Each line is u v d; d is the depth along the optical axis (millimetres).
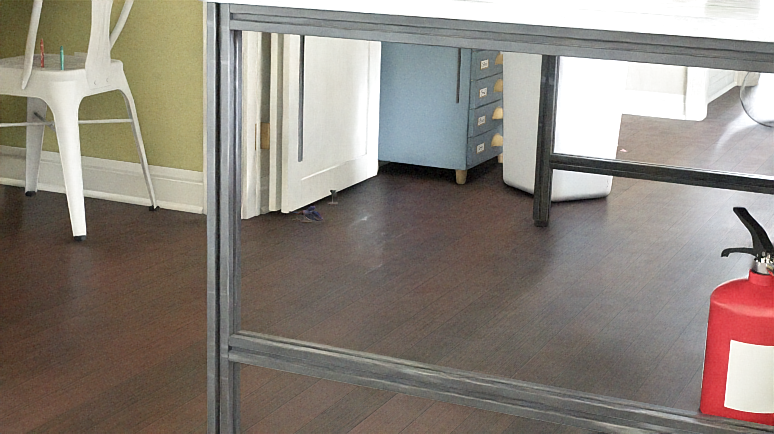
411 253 3592
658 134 5507
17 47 4149
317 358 2159
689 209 4198
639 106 5983
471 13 1918
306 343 2200
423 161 4489
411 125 4480
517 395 2025
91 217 3869
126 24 3957
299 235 3741
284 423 2431
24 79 3583
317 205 4099
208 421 2276
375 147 4458
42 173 4192
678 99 5906
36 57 3884
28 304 3062
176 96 3934
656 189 4470
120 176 4065
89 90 3668
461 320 3045
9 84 3628
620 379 2703
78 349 2779
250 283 3277
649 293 3296
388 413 2492
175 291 3194
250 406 2505
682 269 3518
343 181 4261
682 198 4348
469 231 3843
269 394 2567
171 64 3919
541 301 3205
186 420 2430
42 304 3065
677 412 1954
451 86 4389
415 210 4074
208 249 2202
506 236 3800
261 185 3968
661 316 3118
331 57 4086
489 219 3990
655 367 2778
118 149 4064
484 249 3654
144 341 2840
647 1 2013
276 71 3849
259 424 2423
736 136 5518
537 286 3326
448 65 4378
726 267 3549
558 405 2001
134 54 3967
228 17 2095
